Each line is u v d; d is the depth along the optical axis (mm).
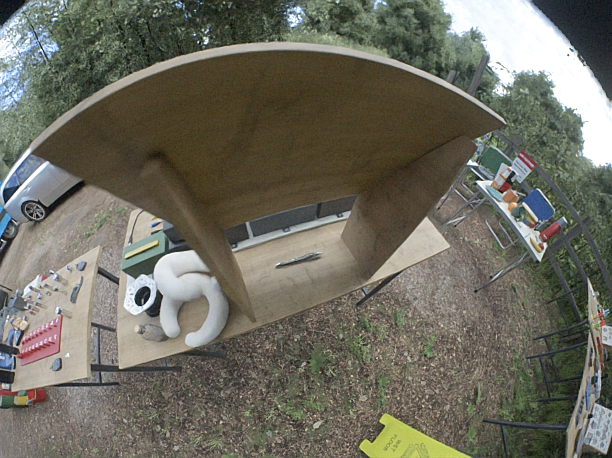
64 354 371
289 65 52
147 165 78
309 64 53
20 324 367
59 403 821
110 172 76
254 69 51
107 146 58
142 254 426
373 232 376
